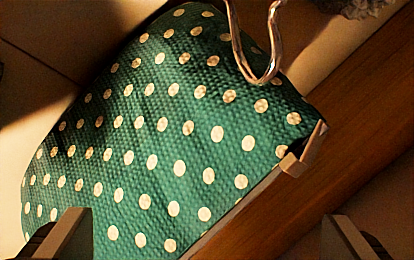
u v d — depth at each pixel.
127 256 0.219
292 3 0.292
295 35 0.309
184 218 0.211
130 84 0.236
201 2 0.267
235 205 0.207
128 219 0.214
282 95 0.203
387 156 0.310
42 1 0.233
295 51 0.318
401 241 0.296
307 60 0.328
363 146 0.304
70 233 0.132
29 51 0.246
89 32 0.252
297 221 0.318
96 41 0.257
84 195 0.227
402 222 0.301
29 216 0.256
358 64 0.332
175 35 0.234
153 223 0.213
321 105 0.336
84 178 0.231
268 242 0.321
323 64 0.336
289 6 0.292
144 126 0.218
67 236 0.130
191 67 0.219
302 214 0.315
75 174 0.237
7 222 0.315
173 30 0.237
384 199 0.313
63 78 0.264
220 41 0.223
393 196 0.311
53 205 0.241
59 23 0.243
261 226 0.326
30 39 0.242
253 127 0.201
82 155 0.239
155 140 0.212
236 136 0.201
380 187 0.318
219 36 0.225
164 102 0.217
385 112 0.305
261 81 0.172
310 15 0.303
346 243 0.132
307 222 0.324
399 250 0.295
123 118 0.229
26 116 0.270
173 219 0.212
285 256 0.340
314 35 0.316
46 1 0.233
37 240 0.136
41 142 0.280
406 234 0.296
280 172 0.200
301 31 0.309
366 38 0.336
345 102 0.326
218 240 0.343
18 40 0.240
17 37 0.239
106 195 0.219
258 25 0.292
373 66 0.324
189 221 0.211
